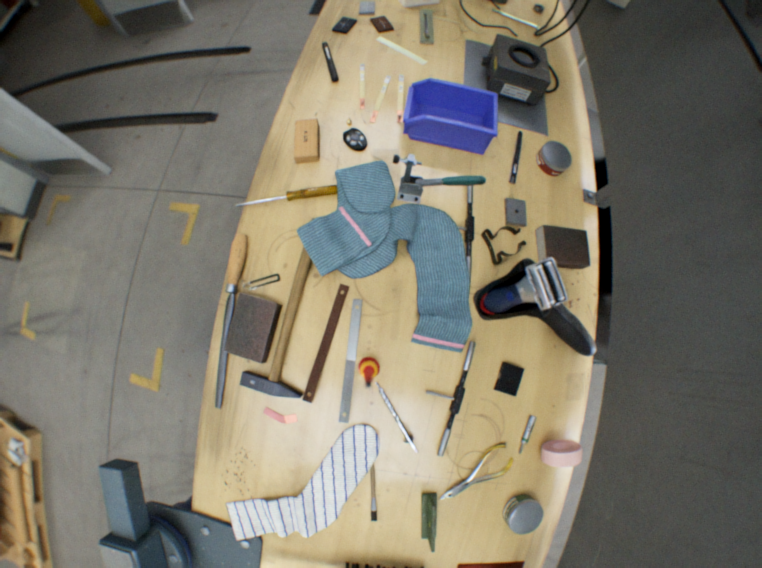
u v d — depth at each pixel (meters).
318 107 0.553
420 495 0.456
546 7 0.621
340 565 0.436
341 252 0.489
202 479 0.457
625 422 0.361
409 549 0.441
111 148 1.489
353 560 0.438
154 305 1.352
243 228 0.518
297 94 0.559
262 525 0.442
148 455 1.247
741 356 0.200
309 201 0.524
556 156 0.505
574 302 0.501
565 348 0.489
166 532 0.389
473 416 0.475
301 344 0.491
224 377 0.475
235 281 0.488
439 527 0.447
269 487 0.457
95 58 1.637
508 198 0.514
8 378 1.279
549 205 0.526
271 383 0.460
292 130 0.546
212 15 1.652
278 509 0.435
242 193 1.429
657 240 0.354
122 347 1.322
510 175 0.526
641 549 0.248
